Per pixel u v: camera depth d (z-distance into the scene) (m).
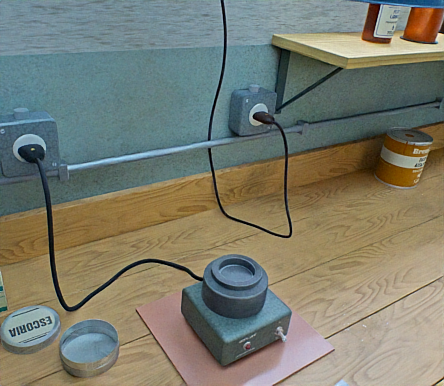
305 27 0.907
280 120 0.992
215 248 0.851
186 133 0.865
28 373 0.578
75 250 0.809
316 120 1.059
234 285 0.591
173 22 0.744
